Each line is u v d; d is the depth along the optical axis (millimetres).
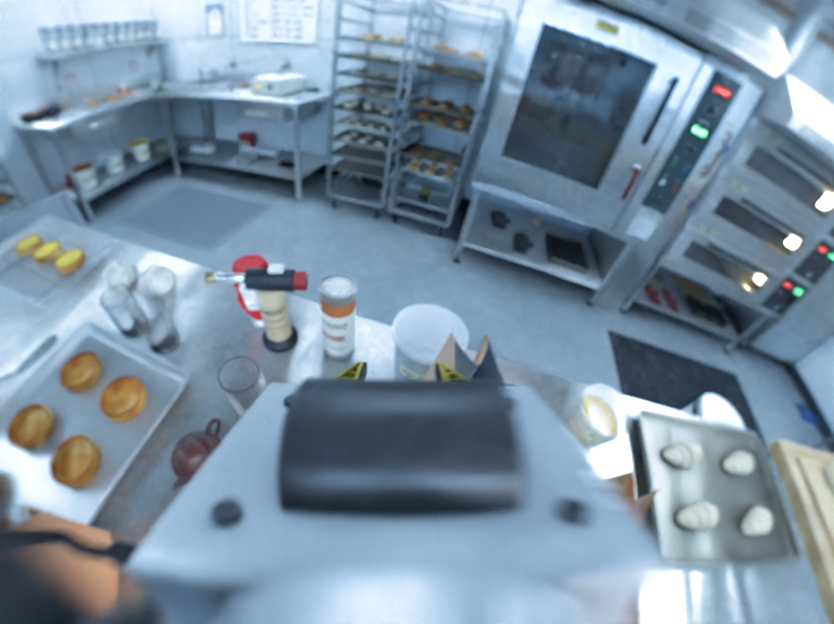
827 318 1881
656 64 1151
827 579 375
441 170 2461
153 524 333
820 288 1752
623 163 1553
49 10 1292
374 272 2189
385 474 54
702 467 549
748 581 378
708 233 1752
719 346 2439
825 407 1919
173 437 426
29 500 283
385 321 1899
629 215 1749
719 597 361
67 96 1743
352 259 2245
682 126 1306
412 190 2664
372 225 2603
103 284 596
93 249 666
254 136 2863
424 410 62
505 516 53
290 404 61
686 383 1990
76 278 587
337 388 66
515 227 2654
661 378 1978
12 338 438
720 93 1119
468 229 2247
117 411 415
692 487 514
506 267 2532
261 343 589
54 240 658
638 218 1740
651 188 1591
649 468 513
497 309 2157
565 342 2060
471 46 2078
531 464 68
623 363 2010
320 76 2464
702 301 2469
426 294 2128
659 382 1946
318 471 53
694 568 400
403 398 64
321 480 52
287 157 2865
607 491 58
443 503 54
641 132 1406
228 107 2798
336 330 529
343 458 54
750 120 1220
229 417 475
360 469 54
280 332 561
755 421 1843
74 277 568
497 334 1994
